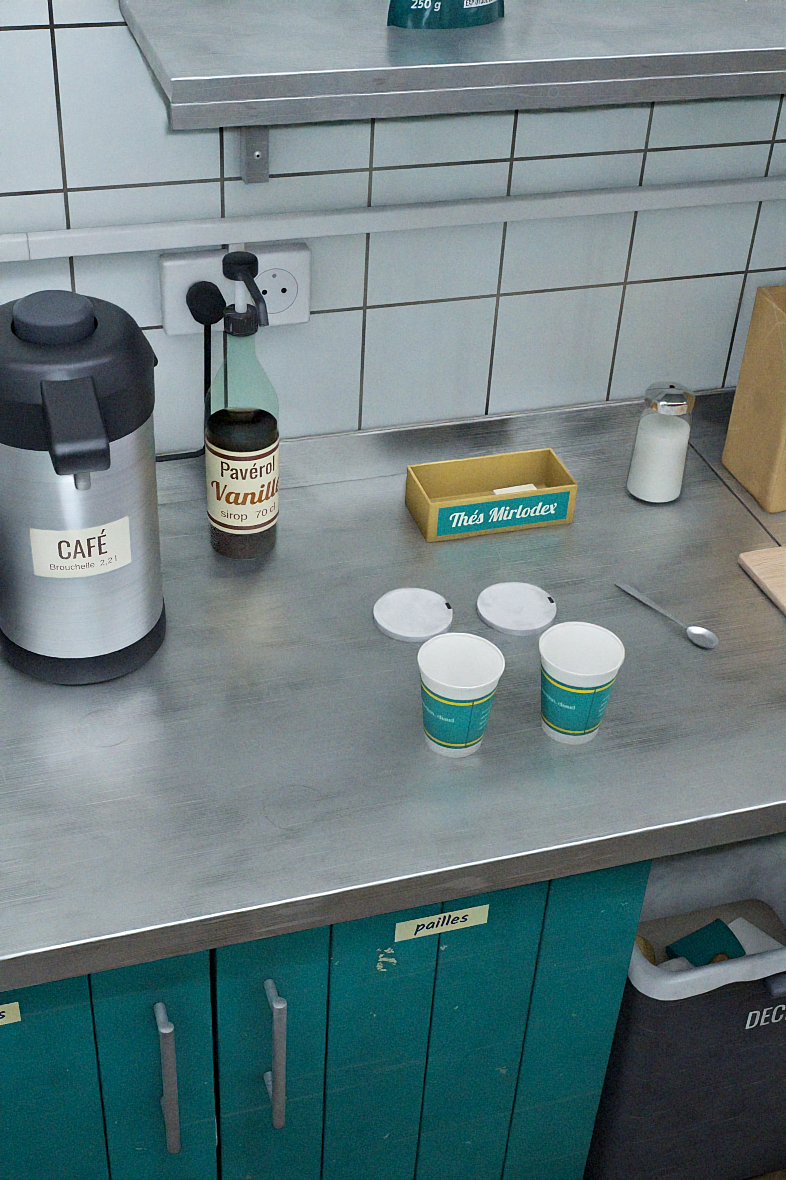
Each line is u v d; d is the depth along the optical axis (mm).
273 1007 1247
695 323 1731
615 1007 1469
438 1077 1450
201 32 1241
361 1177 1513
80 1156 1355
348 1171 1499
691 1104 1848
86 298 1270
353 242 1542
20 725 1357
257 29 1254
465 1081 1467
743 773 1351
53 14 1327
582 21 1317
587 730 1360
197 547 1591
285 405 1632
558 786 1326
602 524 1662
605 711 1410
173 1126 1296
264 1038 1334
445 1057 1433
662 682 1448
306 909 1218
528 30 1288
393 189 1521
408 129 1488
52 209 1429
